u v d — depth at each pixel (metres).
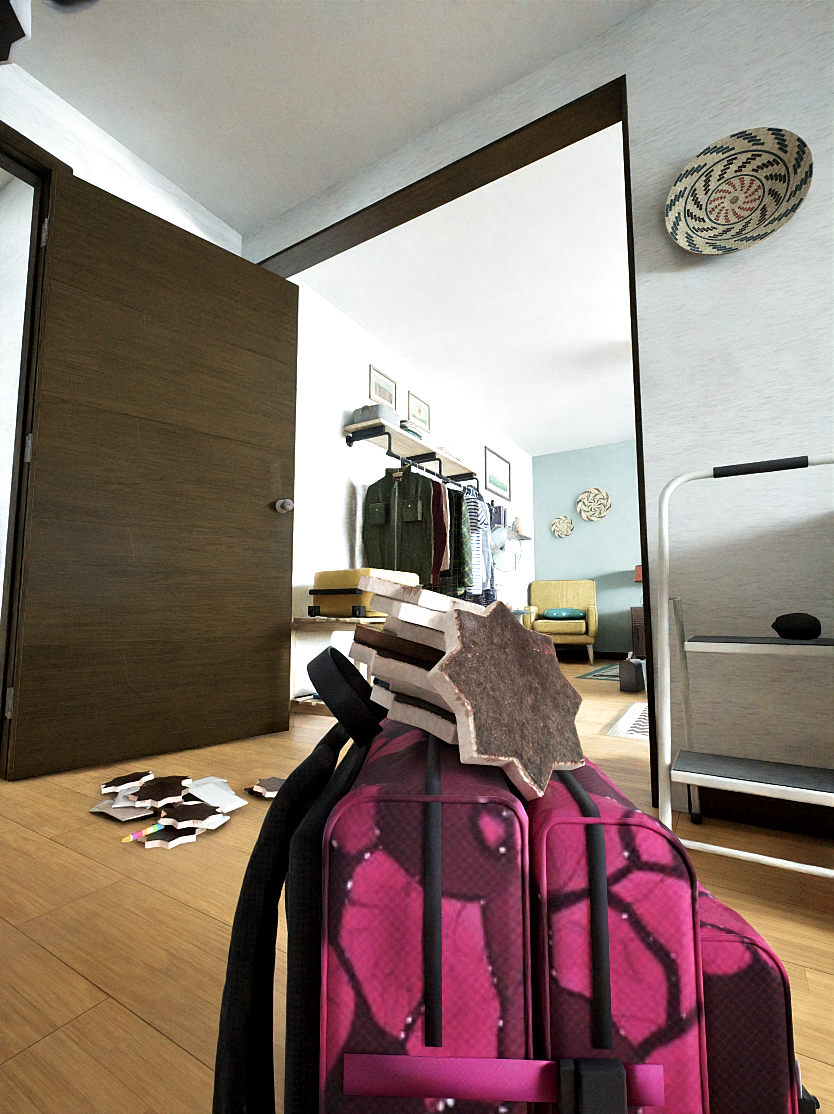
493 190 2.286
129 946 0.817
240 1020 0.338
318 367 3.002
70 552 1.743
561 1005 0.285
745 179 1.403
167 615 1.942
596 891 0.288
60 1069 0.598
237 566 2.145
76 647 1.735
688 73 1.509
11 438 2.004
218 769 1.728
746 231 1.379
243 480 2.190
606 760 1.826
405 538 3.030
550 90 1.738
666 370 1.473
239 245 2.546
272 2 1.578
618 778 1.630
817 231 1.312
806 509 1.276
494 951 0.288
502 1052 0.283
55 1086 0.577
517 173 2.197
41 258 1.804
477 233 2.547
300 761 1.819
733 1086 0.303
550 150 1.844
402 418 3.763
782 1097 0.302
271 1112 0.361
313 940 0.310
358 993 0.289
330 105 1.901
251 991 0.344
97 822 1.297
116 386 1.877
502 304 3.139
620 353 3.740
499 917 0.289
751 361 1.364
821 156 1.320
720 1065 0.305
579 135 1.786
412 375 3.919
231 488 2.151
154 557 1.925
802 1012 0.682
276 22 1.632
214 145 2.063
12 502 1.762
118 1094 0.567
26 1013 0.682
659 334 1.491
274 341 2.342
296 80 1.811
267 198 2.329
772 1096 0.302
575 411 4.830
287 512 2.325
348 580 2.344
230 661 2.095
